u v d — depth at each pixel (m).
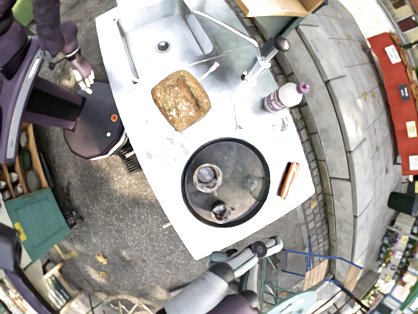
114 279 1.213
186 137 0.472
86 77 0.400
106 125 0.916
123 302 1.238
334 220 1.449
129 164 1.198
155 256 1.273
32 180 0.763
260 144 0.510
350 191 1.104
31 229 0.505
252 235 1.406
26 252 0.369
